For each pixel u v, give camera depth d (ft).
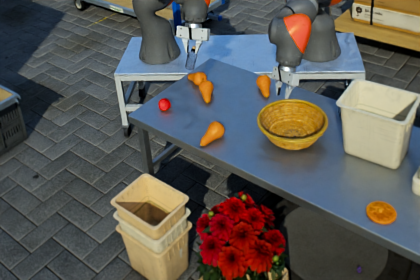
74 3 16.464
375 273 7.073
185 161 9.415
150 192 7.464
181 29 7.243
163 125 7.597
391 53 12.121
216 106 7.905
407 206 5.870
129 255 7.329
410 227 5.610
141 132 7.966
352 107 6.850
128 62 9.976
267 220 5.806
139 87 11.258
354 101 6.885
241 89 8.257
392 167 6.380
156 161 8.384
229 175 9.016
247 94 8.119
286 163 6.662
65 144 10.144
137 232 6.800
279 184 6.344
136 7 9.515
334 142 6.942
